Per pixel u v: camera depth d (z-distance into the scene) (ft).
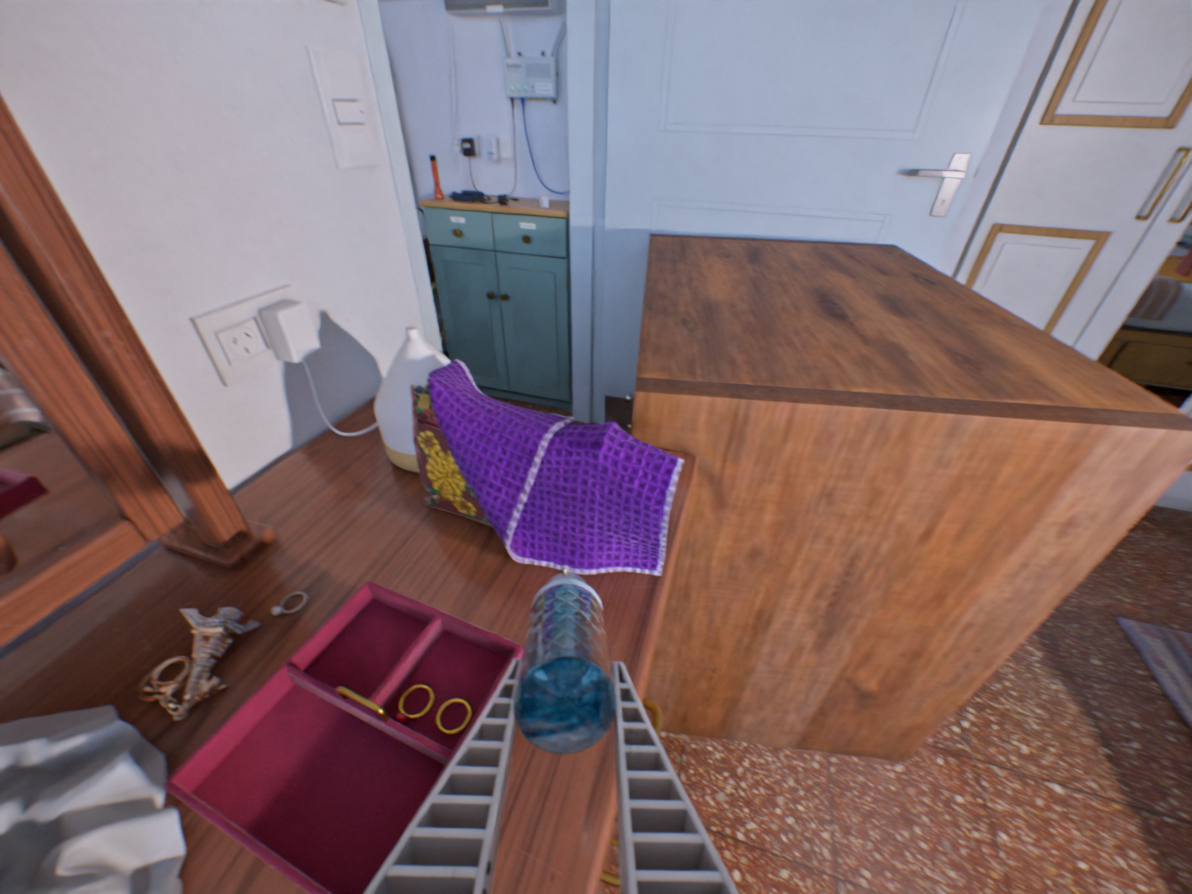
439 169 6.433
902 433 1.831
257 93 1.539
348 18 1.799
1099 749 3.428
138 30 1.227
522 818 0.921
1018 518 2.004
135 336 1.084
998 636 2.456
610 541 1.359
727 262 3.475
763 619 2.588
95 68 1.164
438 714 0.945
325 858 0.766
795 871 2.849
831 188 4.367
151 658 1.170
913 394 1.881
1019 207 4.373
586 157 4.952
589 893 0.836
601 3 4.253
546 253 5.781
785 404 1.815
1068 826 3.048
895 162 4.123
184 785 0.822
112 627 1.237
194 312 1.487
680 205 4.824
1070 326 4.754
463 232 5.960
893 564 2.240
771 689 2.986
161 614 1.271
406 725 0.934
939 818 3.076
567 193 6.099
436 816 0.396
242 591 1.337
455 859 0.374
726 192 4.644
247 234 1.597
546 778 0.977
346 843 0.782
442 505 1.592
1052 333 4.834
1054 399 1.869
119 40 1.196
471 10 5.100
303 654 1.003
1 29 1.012
